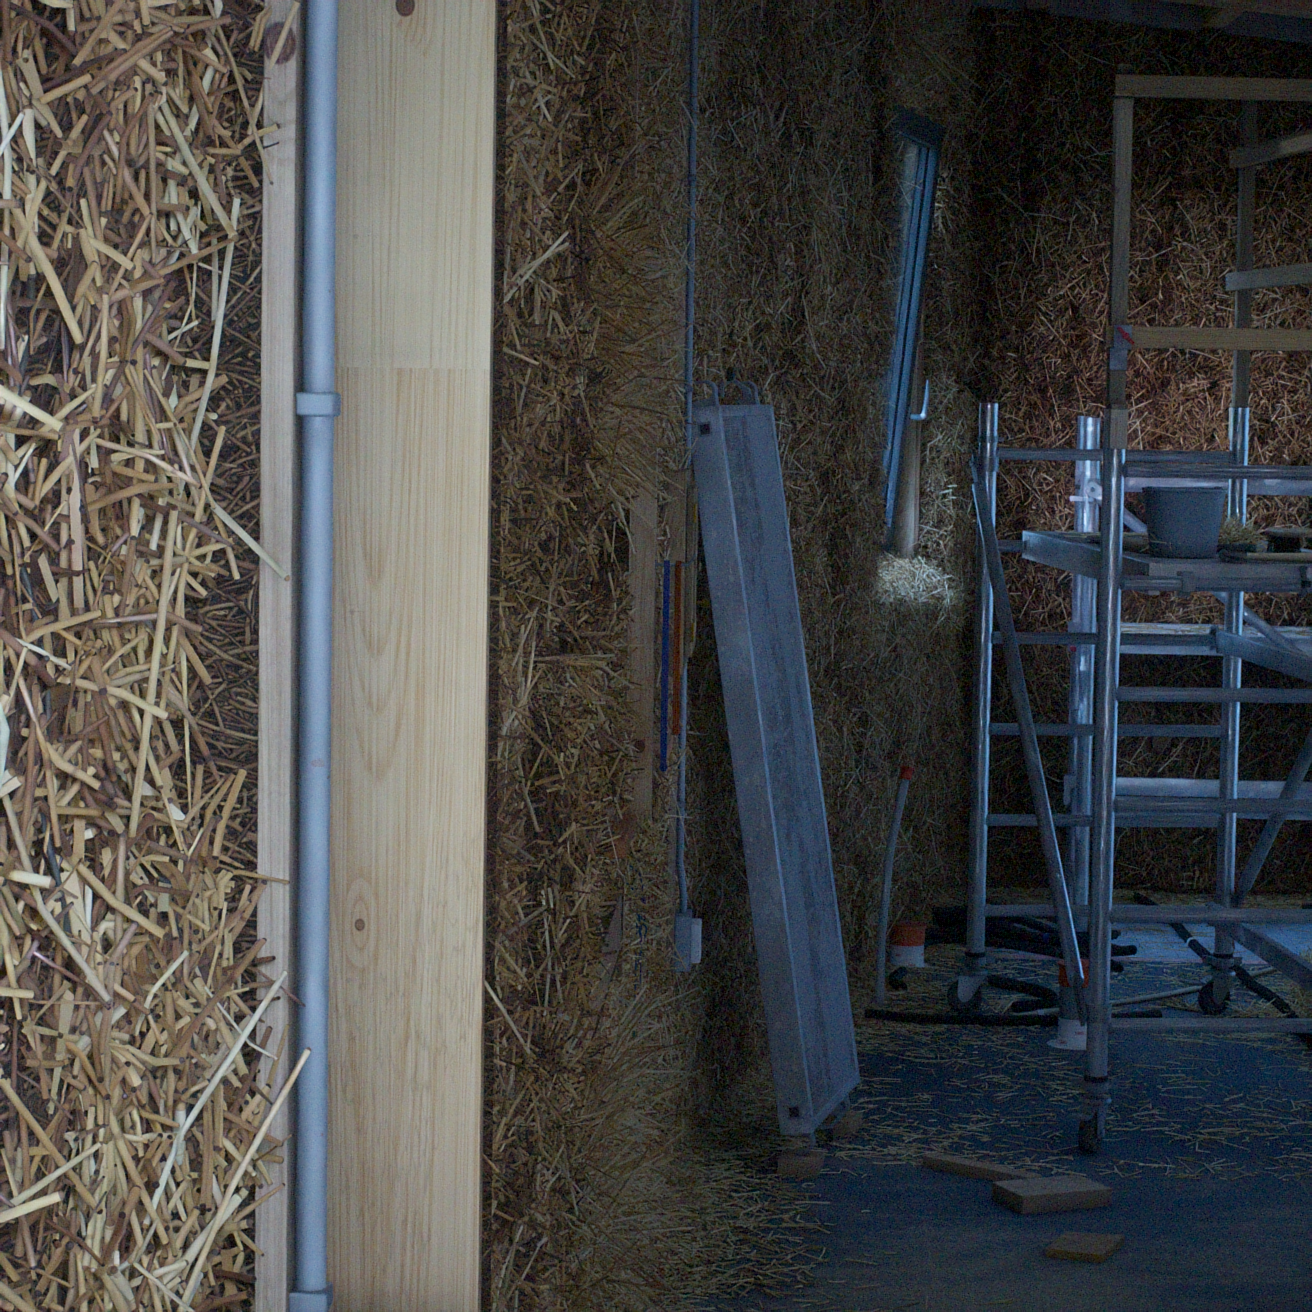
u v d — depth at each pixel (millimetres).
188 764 1561
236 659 1671
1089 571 8479
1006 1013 9571
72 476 1322
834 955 7977
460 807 3006
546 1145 3960
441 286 2969
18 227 1233
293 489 1655
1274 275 8917
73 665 1318
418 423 2979
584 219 4224
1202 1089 8572
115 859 1368
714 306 7794
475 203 2961
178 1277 1397
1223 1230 7132
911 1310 6476
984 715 9460
